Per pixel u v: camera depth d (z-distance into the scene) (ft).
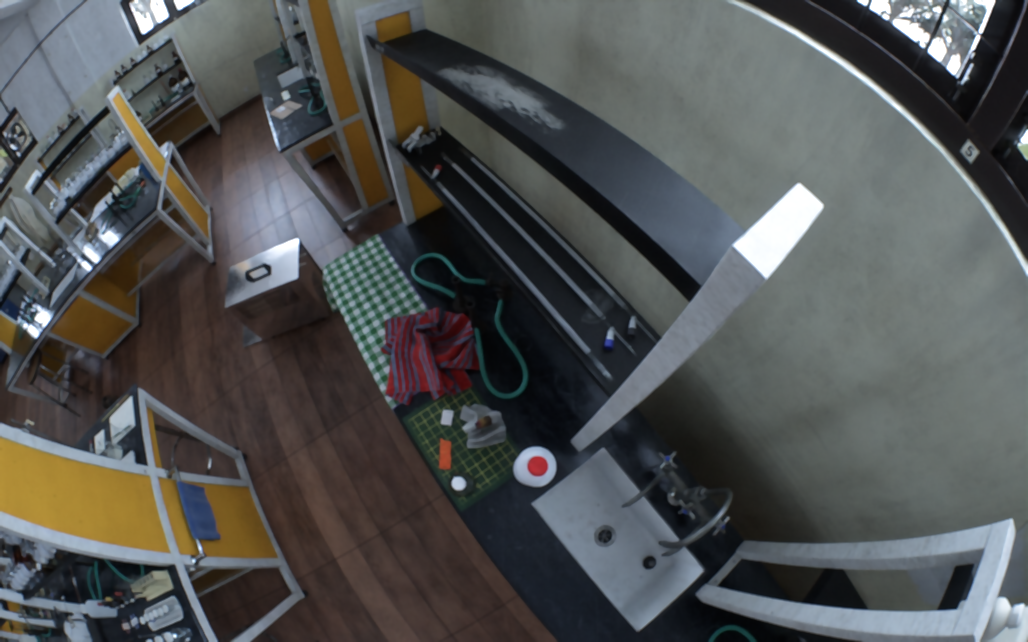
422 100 3.077
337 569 4.495
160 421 5.429
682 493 2.547
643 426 3.084
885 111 0.938
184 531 2.740
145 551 1.927
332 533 4.782
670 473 2.616
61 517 1.073
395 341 3.322
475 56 2.068
